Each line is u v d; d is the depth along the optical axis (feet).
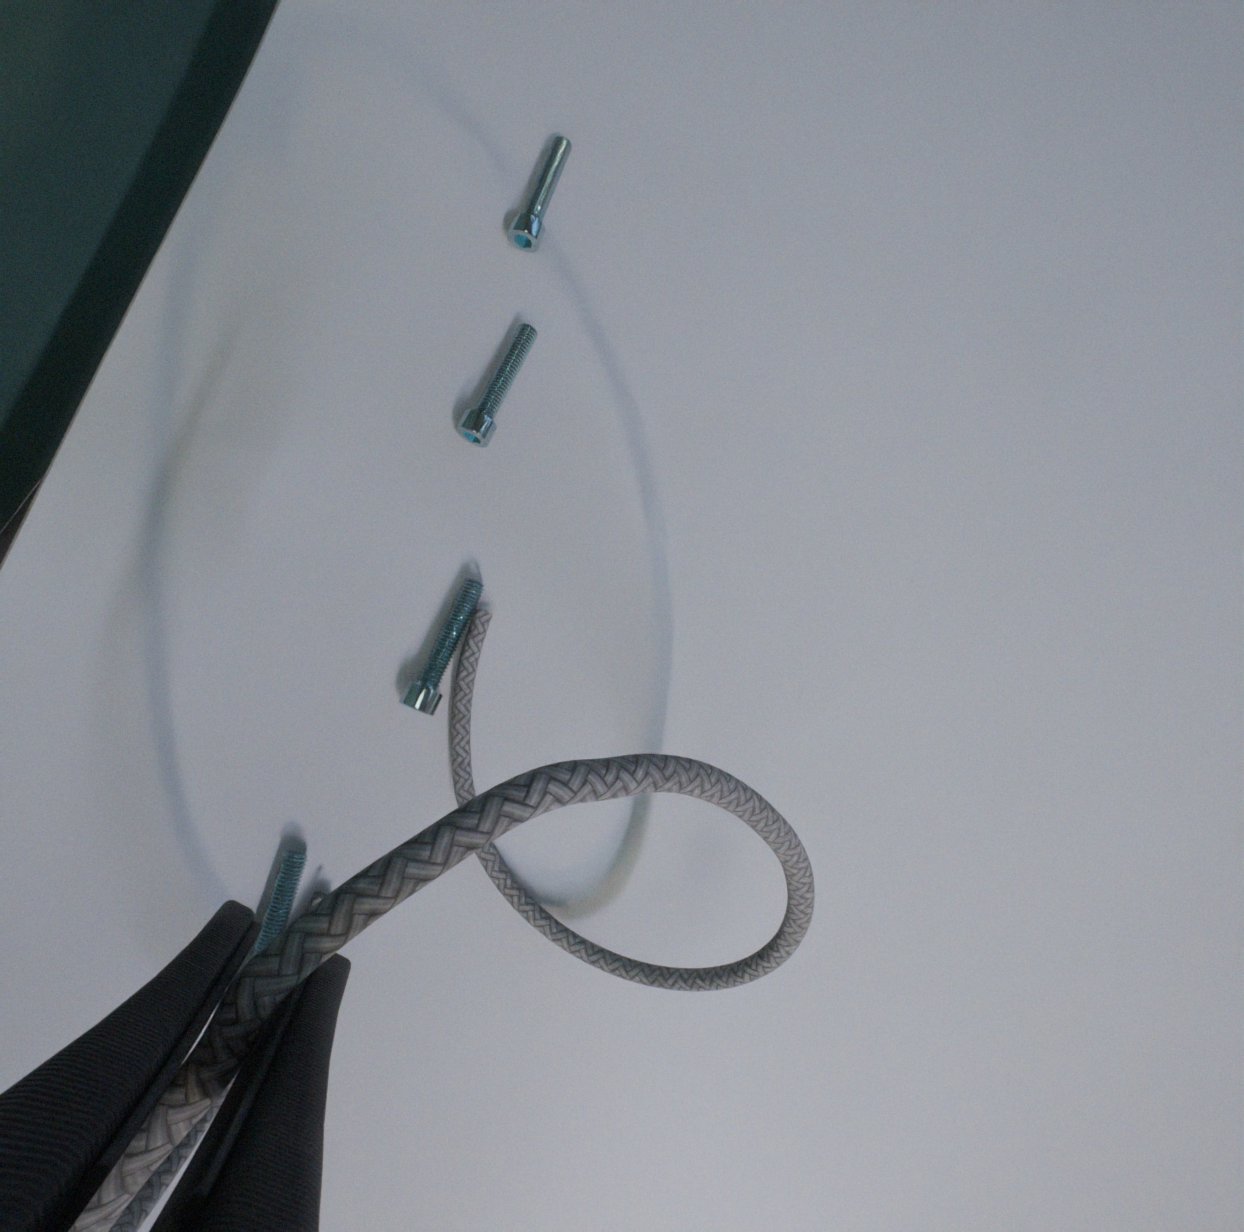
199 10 2.105
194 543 0.660
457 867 0.665
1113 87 0.930
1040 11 0.924
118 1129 0.185
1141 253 0.907
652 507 0.744
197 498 0.665
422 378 0.718
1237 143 0.950
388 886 0.254
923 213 0.852
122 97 2.011
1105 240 0.899
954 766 0.767
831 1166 0.690
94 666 0.631
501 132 0.768
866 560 0.779
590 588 0.721
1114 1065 0.756
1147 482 0.861
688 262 0.787
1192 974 0.787
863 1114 0.702
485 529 0.709
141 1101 0.190
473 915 0.662
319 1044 0.231
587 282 0.763
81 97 1.920
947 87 0.885
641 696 0.716
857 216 0.834
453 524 0.704
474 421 0.692
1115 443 0.860
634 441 0.749
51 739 0.617
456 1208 0.627
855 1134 0.698
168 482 0.662
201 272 0.692
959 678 0.781
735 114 0.823
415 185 0.742
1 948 0.592
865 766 0.749
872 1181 0.695
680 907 0.696
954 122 0.880
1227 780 0.828
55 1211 0.172
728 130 0.818
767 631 0.749
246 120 0.719
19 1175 0.168
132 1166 0.250
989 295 0.854
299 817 0.646
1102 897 0.779
